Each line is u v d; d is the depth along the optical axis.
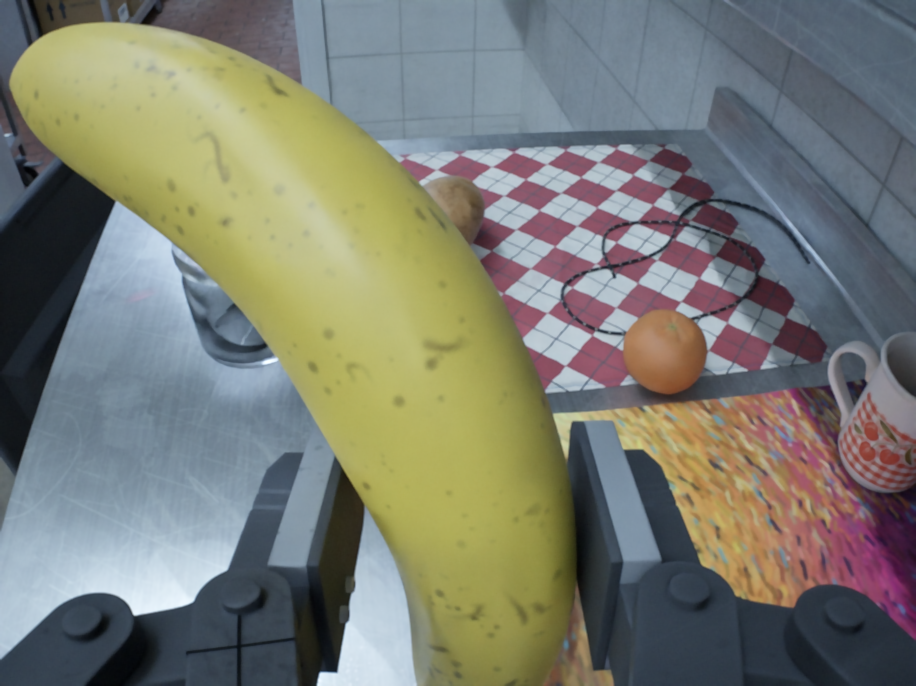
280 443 0.472
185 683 0.066
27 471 0.445
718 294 0.596
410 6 1.690
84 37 0.091
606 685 0.354
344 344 0.086
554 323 0.564
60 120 0.092
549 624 0.100
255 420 0.486
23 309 1.255
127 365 0.523
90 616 0.072
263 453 0.466
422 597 0.101
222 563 0.404
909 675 0.063
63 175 1.358
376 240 0.085
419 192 0.093
